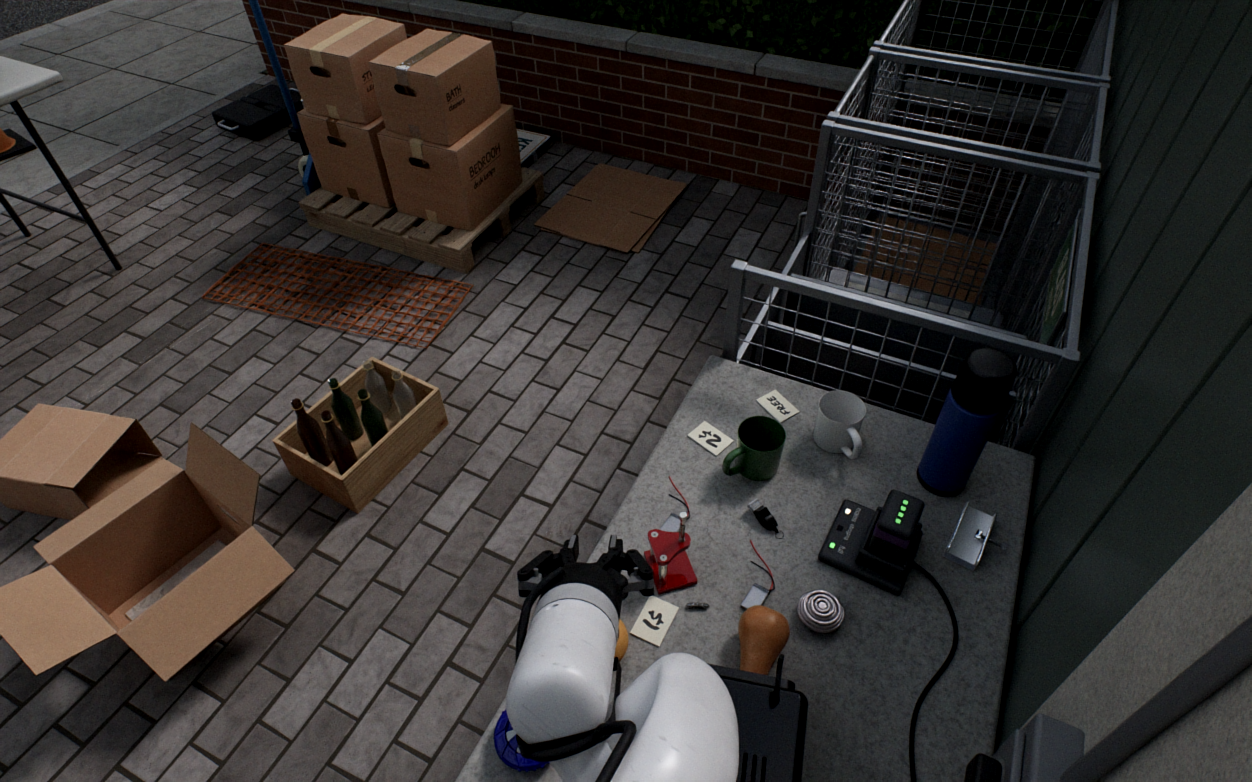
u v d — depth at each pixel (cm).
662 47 311.1
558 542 210.1
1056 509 107.9
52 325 279.6
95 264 305.6
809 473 125.2
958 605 108.0
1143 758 56.6
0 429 244.0
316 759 171.3
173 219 327.8
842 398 128.3
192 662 187.5
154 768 170.9
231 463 185.9
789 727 83.1
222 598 176.8
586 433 237.6
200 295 290.5
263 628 193.7
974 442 111.4
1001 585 110.1
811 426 132.3
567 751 53.4
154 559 201.5
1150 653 61.0
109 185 348.4
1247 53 91.8
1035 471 129.6
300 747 173.1
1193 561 58.9
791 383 139.8
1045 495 115.1
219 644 191.0
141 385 256.8
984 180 288.1
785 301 184.6
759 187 334.2
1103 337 114.0
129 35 473.2
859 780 92.2
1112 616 73.2
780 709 84.5
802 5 292.1
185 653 170.2
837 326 178.5
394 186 297.0
